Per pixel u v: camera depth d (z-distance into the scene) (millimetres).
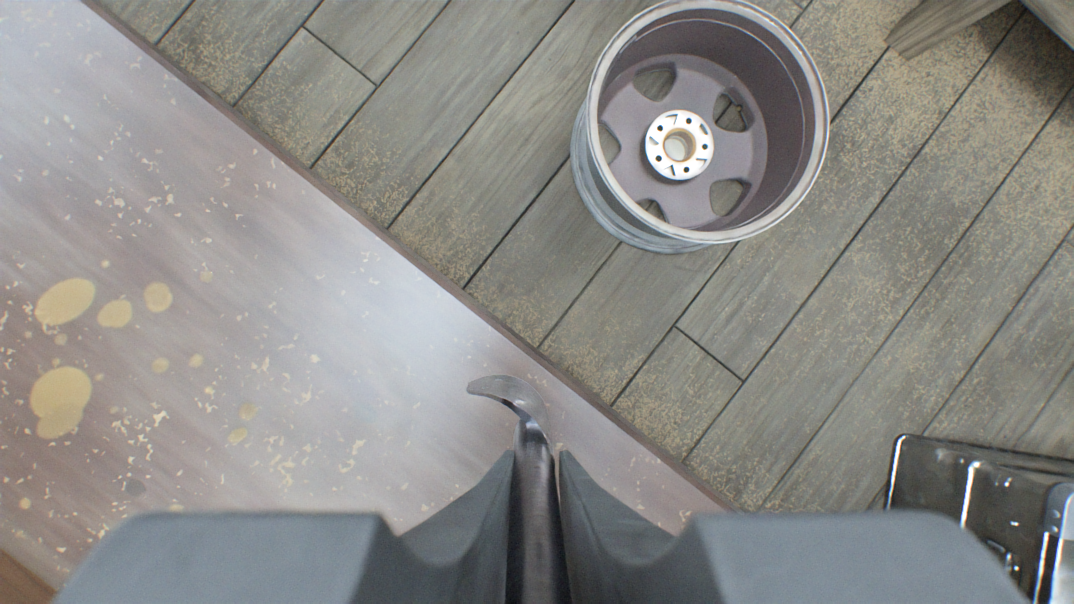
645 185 1029
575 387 217
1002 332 1099
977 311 1096
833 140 1076
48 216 202
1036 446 1105
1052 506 749
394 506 210
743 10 850
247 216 207
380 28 1018
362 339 210
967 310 1095
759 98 987
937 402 1090
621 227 1018
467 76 1029
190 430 205
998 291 1099
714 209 1060
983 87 1098
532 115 1036
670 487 218
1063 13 896
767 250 1066
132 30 226
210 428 206
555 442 215
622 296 1047
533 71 1036
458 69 1028
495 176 1031
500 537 99
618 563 58
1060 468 973
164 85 205
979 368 1096
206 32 997
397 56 1020
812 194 1073
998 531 834
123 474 204
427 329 211
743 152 1030
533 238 1036
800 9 1072
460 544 68
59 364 202
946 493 941
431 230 1023
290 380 208
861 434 1079
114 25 205
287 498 208
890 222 1084
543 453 128
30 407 201
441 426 212
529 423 143
